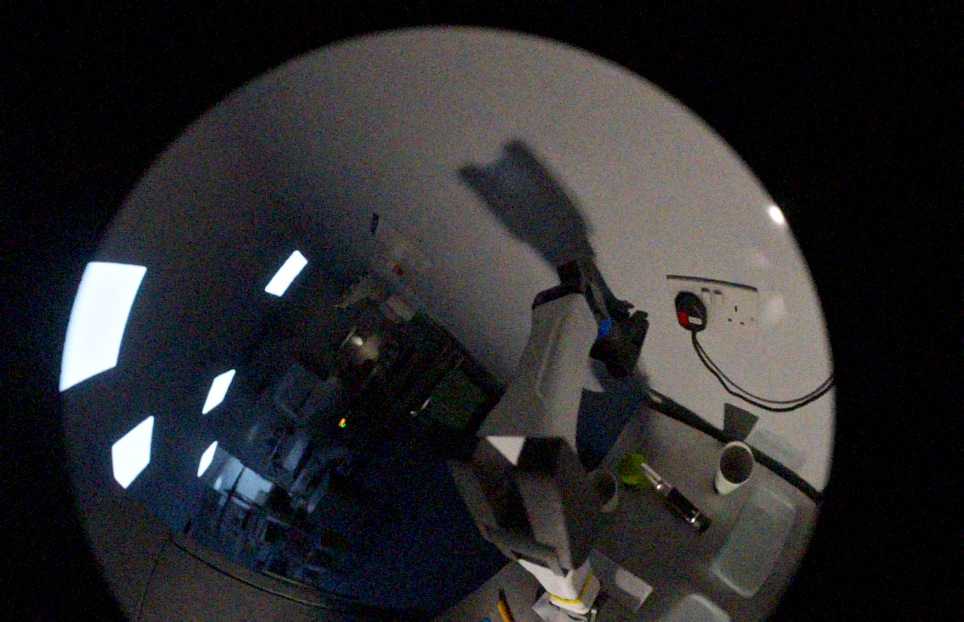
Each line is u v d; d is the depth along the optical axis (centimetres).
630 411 61.8
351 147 30.5
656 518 32.5
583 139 11.6
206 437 242.4
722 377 22.1
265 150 35.0
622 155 10.4
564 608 25.1
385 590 183.3
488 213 36.5
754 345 12.5
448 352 162.3
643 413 46.9
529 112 11.3
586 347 20.8
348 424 342.4
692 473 30.6
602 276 31.4
